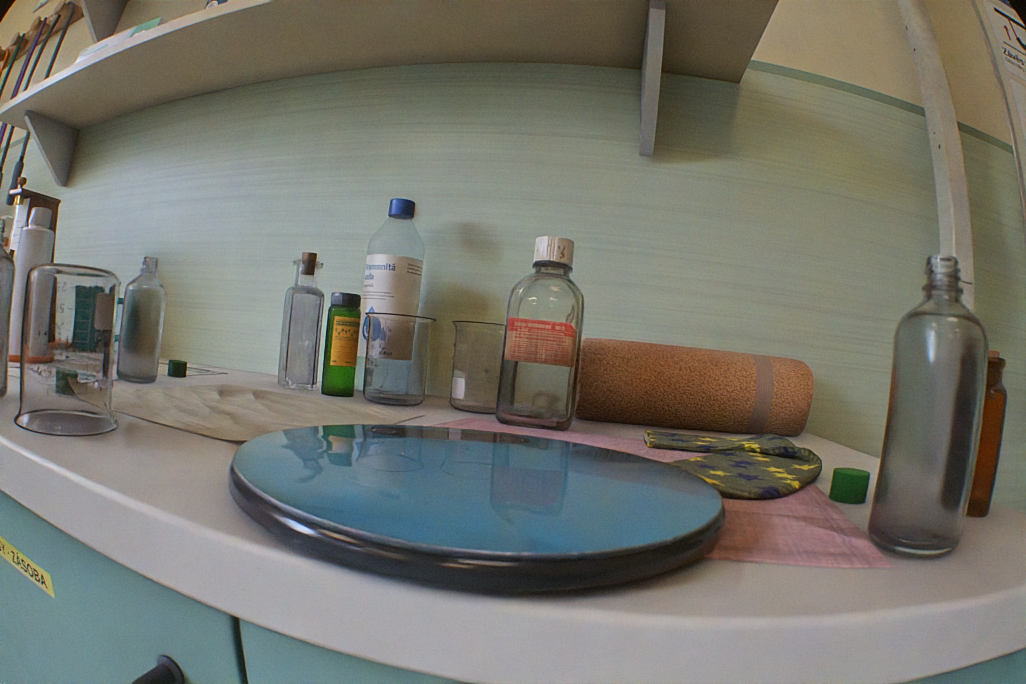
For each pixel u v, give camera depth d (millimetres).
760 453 359
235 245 686
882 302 564
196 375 538
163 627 165
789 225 583
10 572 188
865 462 366
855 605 118
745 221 591
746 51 506
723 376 502
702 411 508
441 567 124
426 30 555
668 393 507
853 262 570
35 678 191
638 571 136
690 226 601
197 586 139
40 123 641
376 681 152
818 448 438
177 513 144
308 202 669
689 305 601
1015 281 523
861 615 112
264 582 135
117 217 728
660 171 605
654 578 146
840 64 565
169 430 255
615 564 133
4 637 196
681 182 602
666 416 516
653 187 607
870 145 562
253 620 136
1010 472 523
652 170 607
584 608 125
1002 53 499
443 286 642
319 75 670
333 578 132
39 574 181
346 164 661
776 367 505
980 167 530
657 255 606
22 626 189
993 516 187
